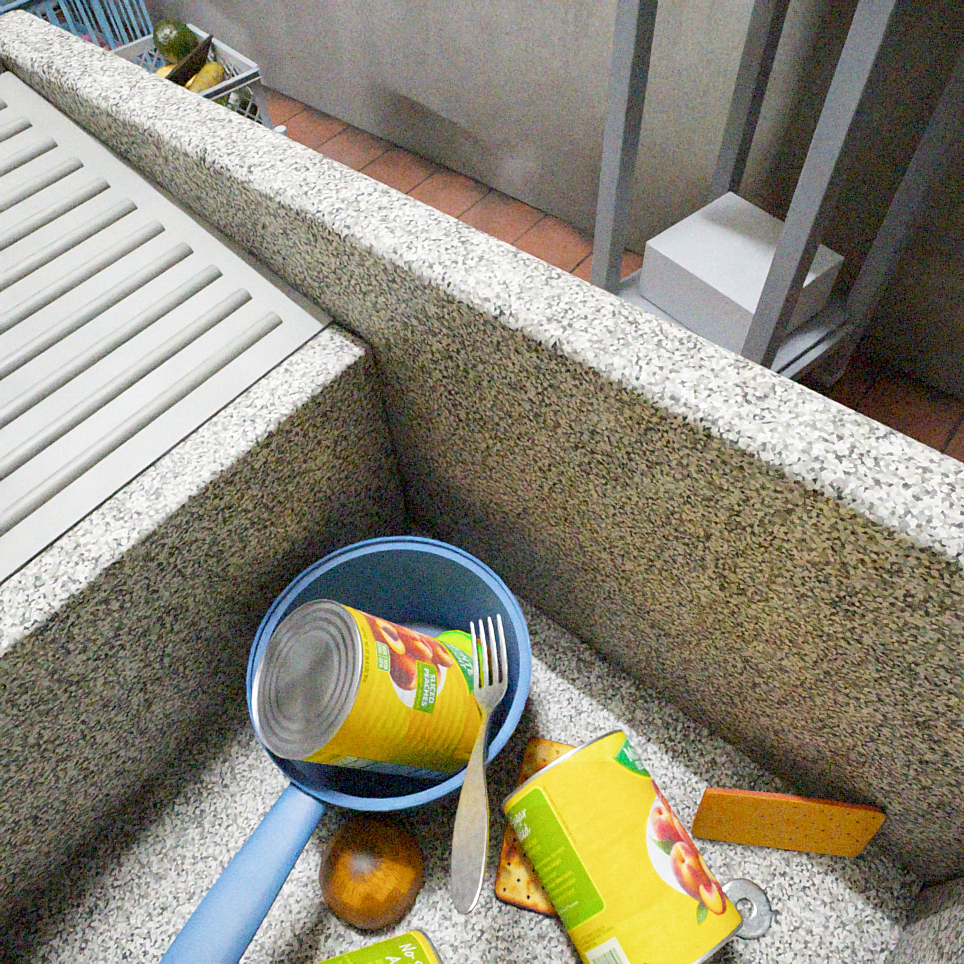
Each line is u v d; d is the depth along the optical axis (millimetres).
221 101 1307
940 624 268
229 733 468
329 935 404
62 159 443
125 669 377
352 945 401
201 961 328
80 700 363
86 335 390
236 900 342
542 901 406
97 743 390
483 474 423
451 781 369
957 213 1161
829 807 384
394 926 406
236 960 331
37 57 449
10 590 325
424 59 1645
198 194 418
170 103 413
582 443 338
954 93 904
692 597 366
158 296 407
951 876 386
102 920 412
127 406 374
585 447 339
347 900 389
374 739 360
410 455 471
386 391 432
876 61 693
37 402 369
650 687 472
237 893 343
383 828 408
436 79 1662
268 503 401
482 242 337
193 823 439
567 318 307
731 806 396
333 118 1970
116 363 385
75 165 439
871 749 354
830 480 260
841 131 752
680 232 1159
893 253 1076
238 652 453
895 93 1106
